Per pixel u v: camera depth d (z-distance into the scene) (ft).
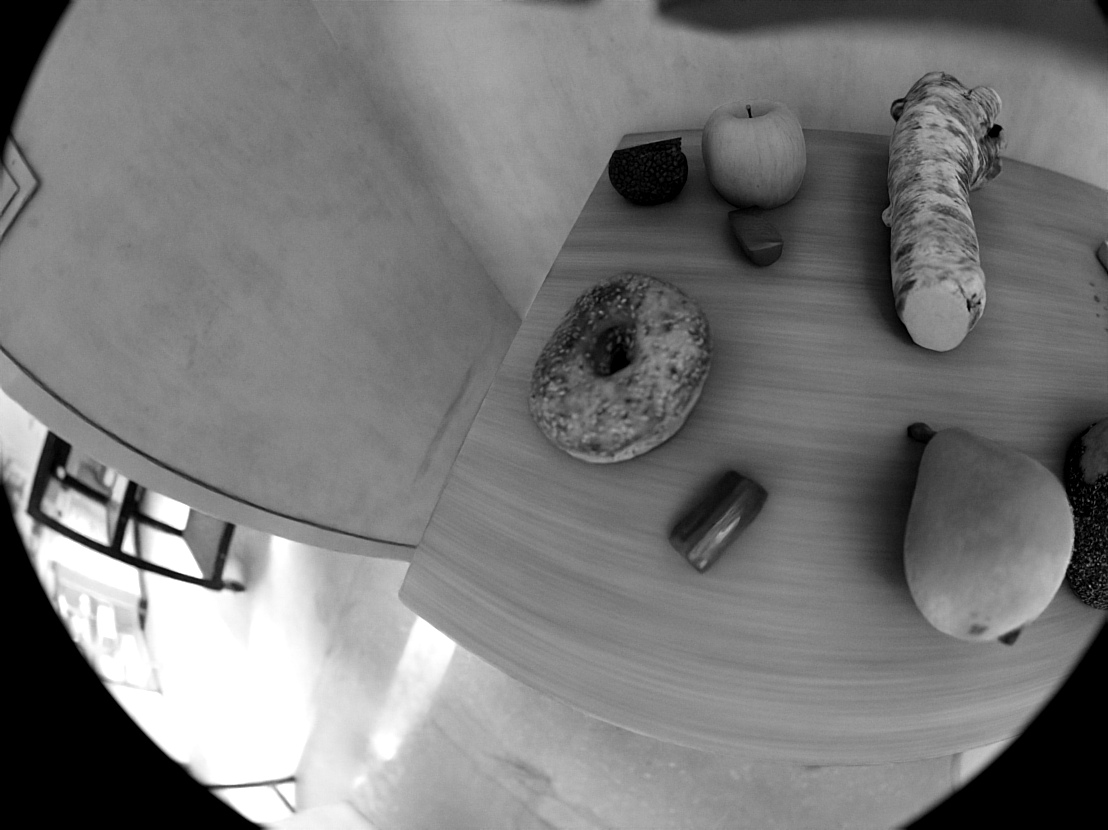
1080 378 0.226
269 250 1.081
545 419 0.486
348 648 2.160
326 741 1.353
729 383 0.522
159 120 0.539
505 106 1.261
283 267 1.149
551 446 0.552
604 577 0.403
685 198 0.834
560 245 1.889
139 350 0.605
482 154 1.513
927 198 0.404
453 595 0.430
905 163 0.468
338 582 2.680
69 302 0.337
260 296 1.066
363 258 1.514
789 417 0.457
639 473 0.483
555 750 1.387
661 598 0.364
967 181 0.395
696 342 0.473
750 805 0.713
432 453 2.016
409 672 1.971
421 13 0.957
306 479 1.251
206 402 0.853
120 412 0.515
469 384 2.304
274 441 1.122
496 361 2.551
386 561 2.759
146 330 0.632
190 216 0.751
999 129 0.365
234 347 0.972
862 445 0.390
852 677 0.208
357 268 1.490
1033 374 0.294
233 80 0.754
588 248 0.824
